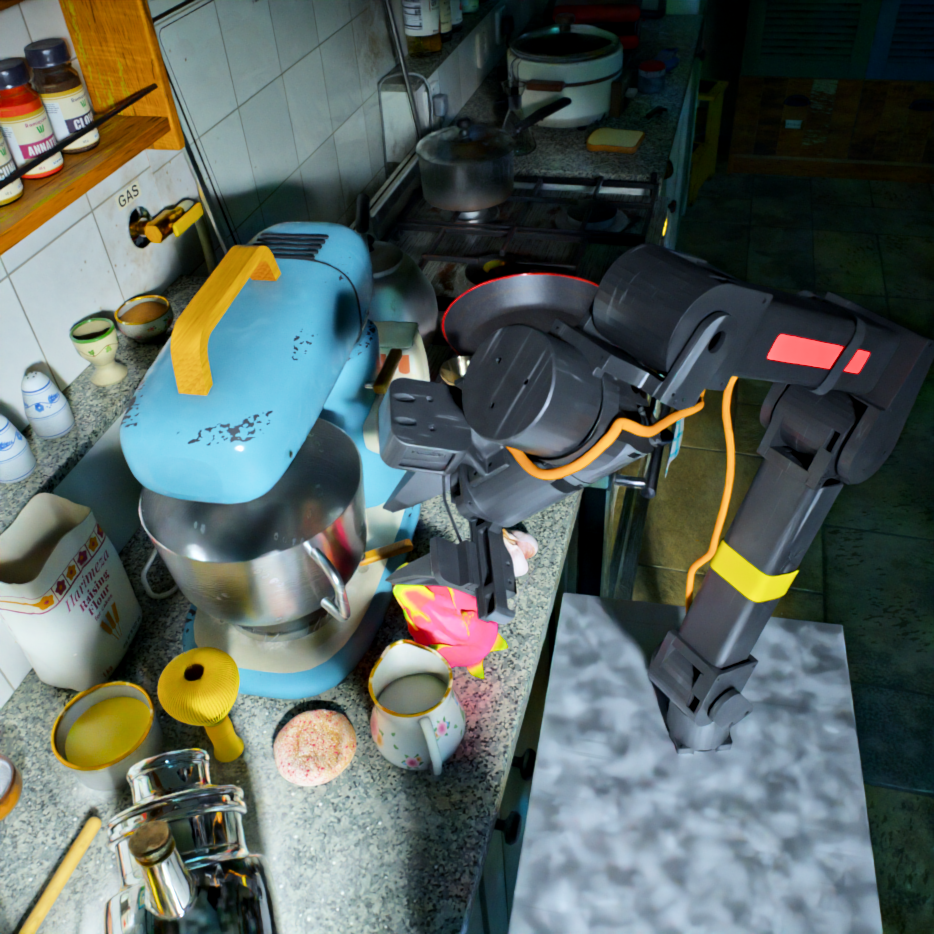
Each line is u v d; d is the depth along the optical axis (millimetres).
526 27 2519
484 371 454
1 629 842
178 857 546
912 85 3341
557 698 901
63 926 694
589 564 1359
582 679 917
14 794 755
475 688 838
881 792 1656
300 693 819
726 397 644
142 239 1075
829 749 837
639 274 469
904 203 3471
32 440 919
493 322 1312
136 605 910
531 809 813
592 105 1829
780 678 900
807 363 549
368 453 958
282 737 795
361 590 893
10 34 841
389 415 475
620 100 1844
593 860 773
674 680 770
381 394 940
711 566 734
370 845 728
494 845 951
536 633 882
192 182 1170
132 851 528
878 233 3301
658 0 2326
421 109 1780
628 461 489
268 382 685
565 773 838
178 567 744
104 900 707
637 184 1678
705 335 452
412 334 1044
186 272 1185
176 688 752
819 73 3407
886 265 3118
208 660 735
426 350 1351
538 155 1801
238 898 568
